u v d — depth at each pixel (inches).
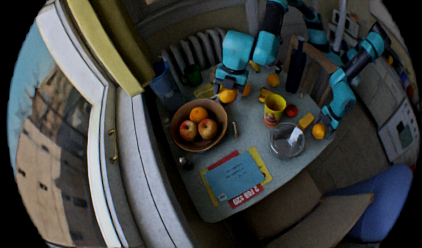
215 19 32.48
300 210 22.62
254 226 23.66
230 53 14.09
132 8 19.64
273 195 26.49
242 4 30.57
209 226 22.96
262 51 12.76
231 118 25.09
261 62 13.87
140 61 16.67
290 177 18.29
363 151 36.62
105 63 13.00
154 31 27.67
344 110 12.79
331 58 24.68
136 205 12.54
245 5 31.09
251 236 35.65
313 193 23.62
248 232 36.72
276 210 24.41
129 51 14.50
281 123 19.96
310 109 22.83
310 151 19.33
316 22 21.21
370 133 38.39
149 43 30.15
